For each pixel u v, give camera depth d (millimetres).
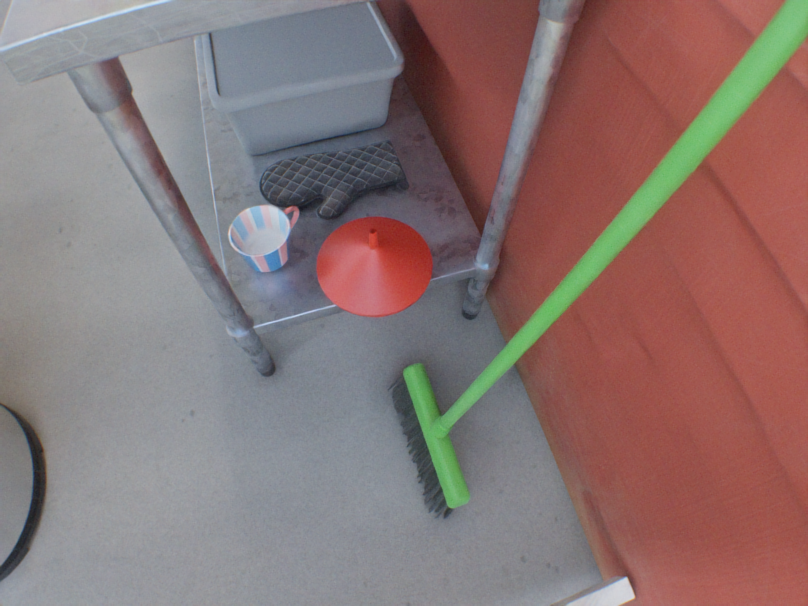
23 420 1026
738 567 537
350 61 992
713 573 582
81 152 1430
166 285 1222
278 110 1002
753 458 487
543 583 933
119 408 1073
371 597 917
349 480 1023
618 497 818
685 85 451
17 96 1564
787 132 361
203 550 945
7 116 1516
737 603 542
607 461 833
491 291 1189
